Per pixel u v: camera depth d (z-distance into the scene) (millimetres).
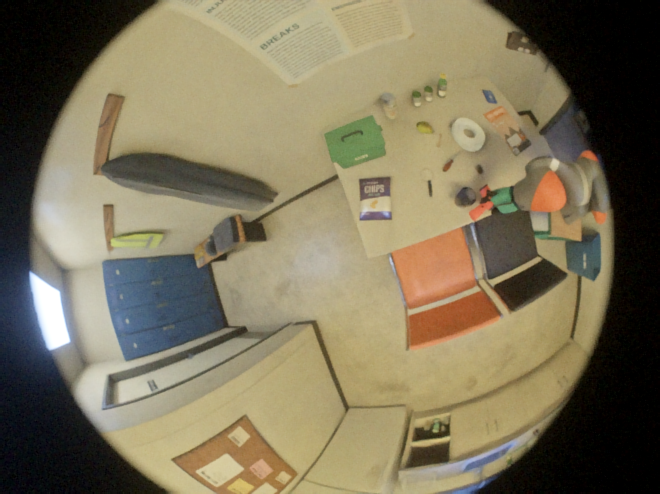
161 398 482
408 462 642
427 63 468
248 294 2251
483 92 463
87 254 740
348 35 346
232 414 668
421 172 706
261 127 763
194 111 489
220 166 928
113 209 653
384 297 1505
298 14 229
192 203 1163
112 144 320
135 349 1078
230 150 836
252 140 832
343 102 739
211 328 2203
